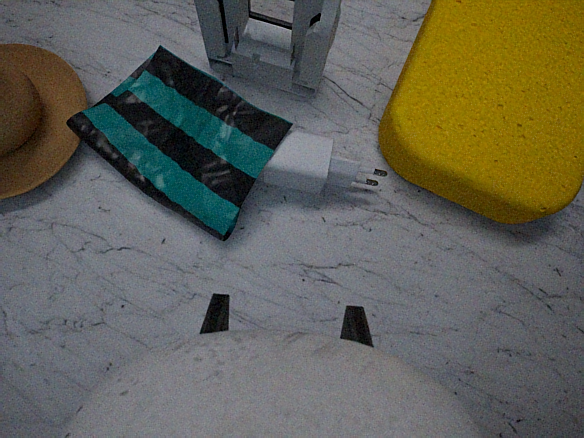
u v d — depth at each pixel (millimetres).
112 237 239
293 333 62
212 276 237
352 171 224
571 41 250
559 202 223
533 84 240
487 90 236
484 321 241
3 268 230
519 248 254
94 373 220
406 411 51
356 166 222
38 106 231
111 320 227
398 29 289
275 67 246
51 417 213
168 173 235
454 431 52
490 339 239
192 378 52
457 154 225
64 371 219
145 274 235
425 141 225
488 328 240
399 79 258
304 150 220
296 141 222
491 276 248
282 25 243
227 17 227
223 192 220
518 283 248
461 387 231
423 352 234
